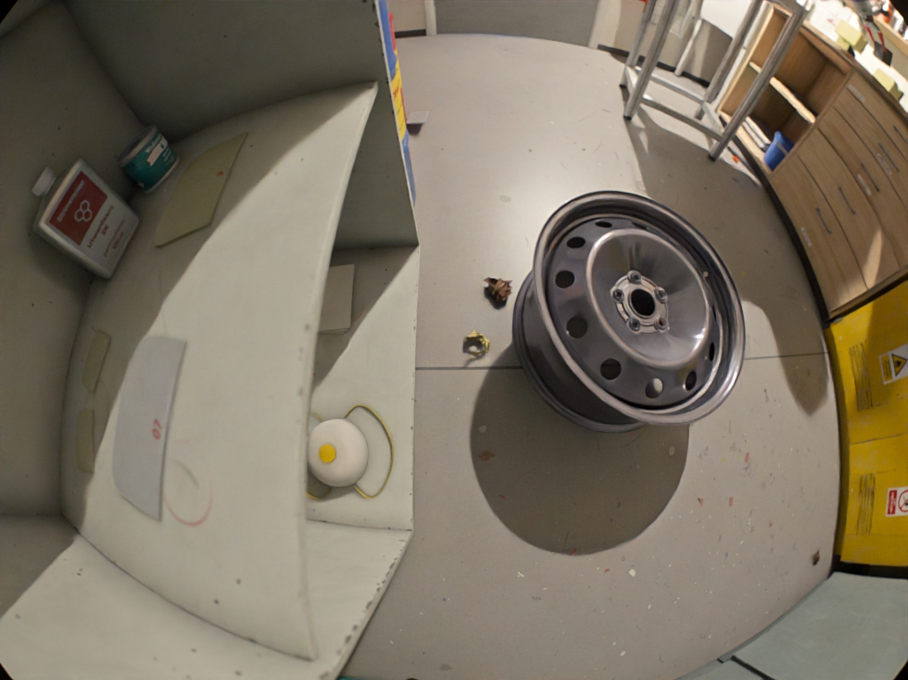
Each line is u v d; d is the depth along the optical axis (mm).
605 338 461
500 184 814
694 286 493
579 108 968
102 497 146
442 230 764
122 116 197
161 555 137
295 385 182
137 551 135
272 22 187
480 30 1236
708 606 433
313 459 482
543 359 575
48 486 122
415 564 528
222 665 86
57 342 171
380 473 522
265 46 216
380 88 310
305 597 141
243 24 176
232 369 185
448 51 1163
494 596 501
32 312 128
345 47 245
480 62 1106
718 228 781
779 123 848
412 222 589
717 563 474
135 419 168
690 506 535
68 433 163
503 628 474
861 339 442
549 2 1000
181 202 242
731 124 709
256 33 194
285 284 204
